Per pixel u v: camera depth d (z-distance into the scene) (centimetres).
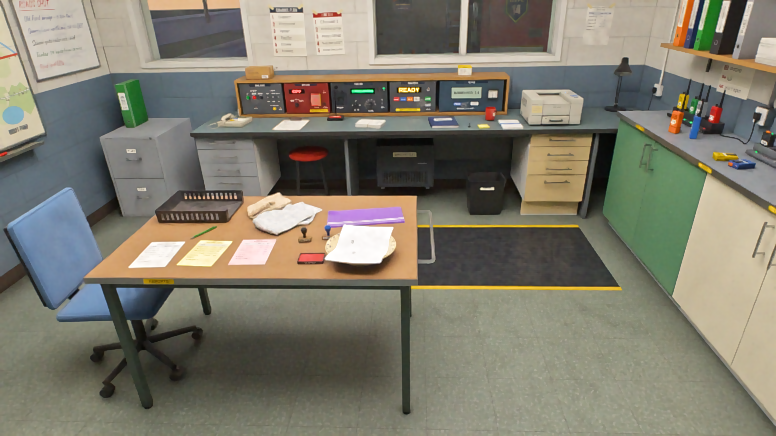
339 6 384.9
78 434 206.1
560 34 385.5
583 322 267.0
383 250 191.9
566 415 209.5
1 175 307.1
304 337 260.7
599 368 234.7
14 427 210.3
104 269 188.2
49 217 210.9
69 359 249.0
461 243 352.4
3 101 306.7
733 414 207.9
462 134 355.4
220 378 234.3
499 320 270.2
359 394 223.0
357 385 228.1
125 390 228.5
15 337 266.2
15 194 317.8
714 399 215.6
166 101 425.5
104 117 408.9
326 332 264.1
